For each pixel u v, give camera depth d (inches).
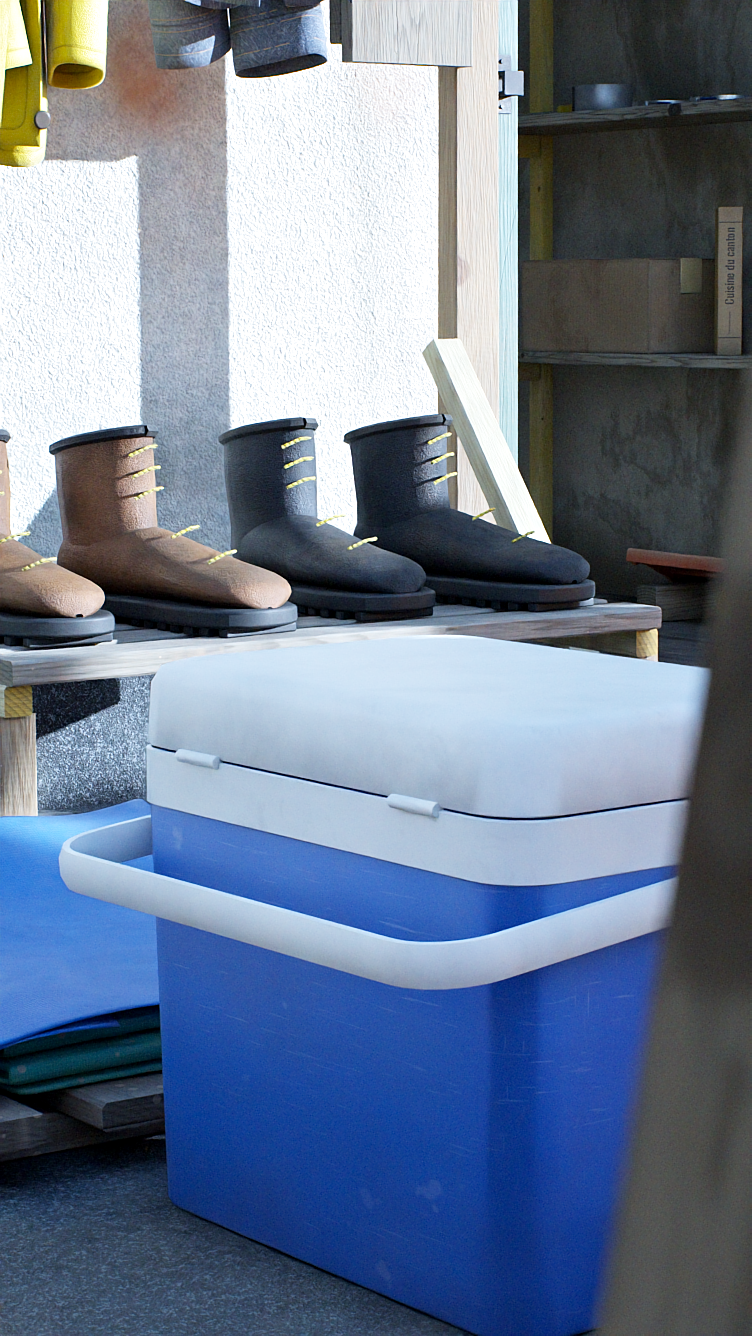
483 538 117.59
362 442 120.95
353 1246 67.10
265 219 131.83
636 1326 6.30
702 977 6.26
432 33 125.77
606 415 216.55
